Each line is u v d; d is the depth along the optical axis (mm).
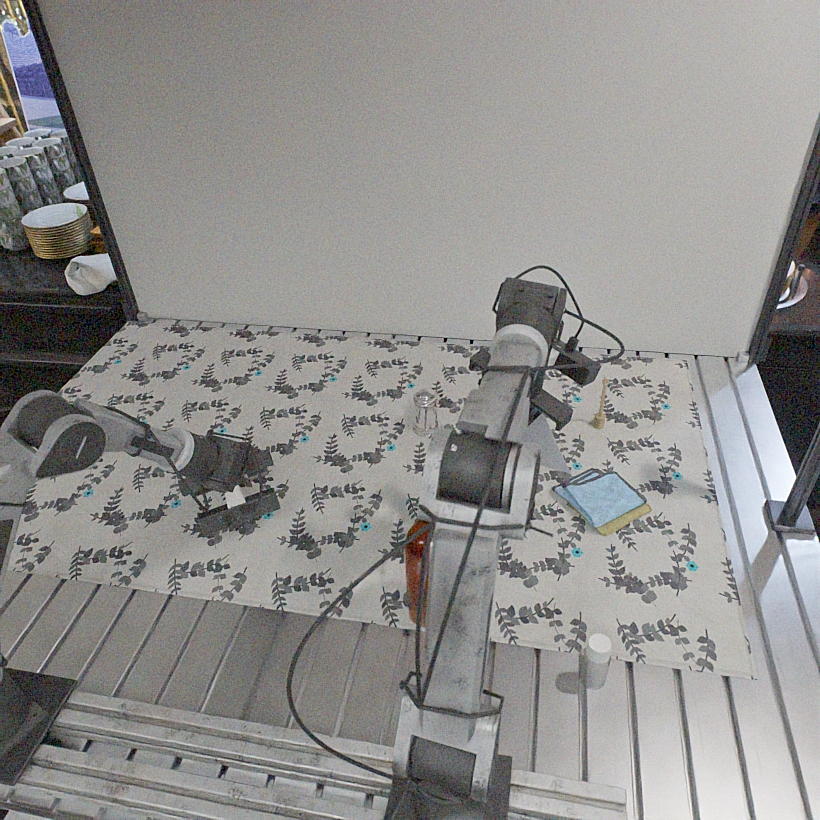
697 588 983
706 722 830
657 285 1370
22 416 731
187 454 864
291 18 1195
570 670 892
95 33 1277
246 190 1415
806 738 810
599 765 796
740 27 1077
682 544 1047
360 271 1482
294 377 1446
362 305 1535
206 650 938
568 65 1157
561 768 795
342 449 1256
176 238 1520
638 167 1237
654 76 1142
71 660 935
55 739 849
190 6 1215
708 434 1246
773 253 1285
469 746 614
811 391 1619
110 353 1553
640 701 855
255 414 1351
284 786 793
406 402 1360
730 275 1328
